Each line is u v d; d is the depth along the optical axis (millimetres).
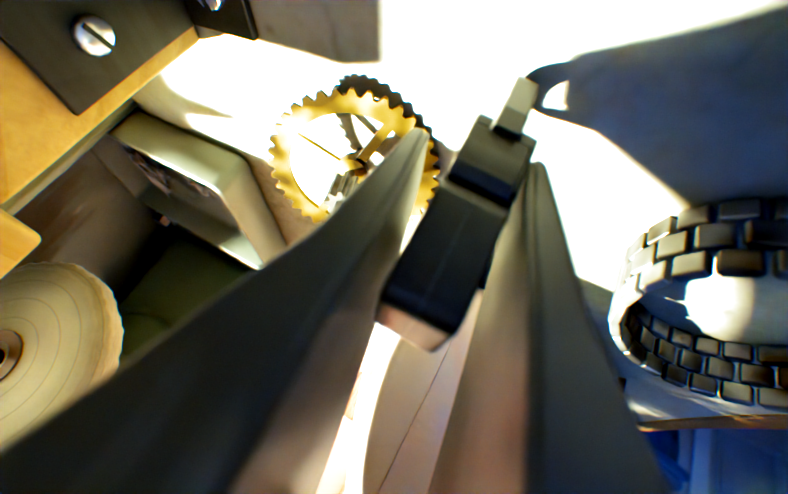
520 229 51
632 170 75
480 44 70
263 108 124
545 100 73
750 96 54
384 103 91
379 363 109
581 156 79
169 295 250
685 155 66
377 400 103
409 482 99
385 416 102
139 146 161
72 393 139
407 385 107
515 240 52
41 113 77
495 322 52
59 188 205
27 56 69
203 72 123
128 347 216
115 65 85
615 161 75
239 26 93
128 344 218
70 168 206
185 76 130
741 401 91
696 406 143
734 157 62
